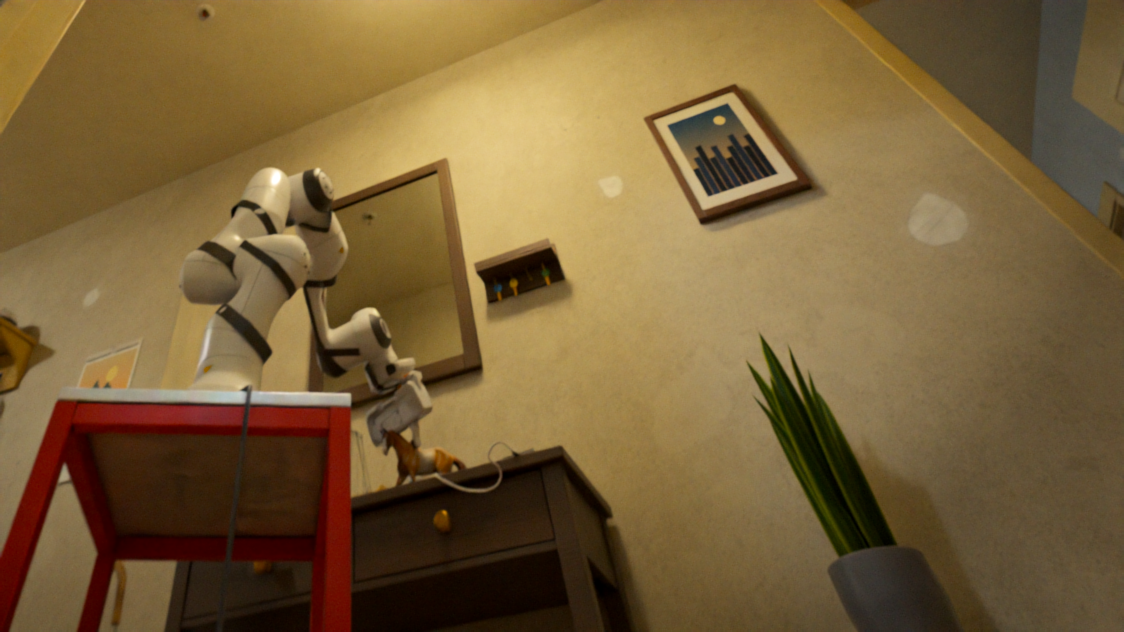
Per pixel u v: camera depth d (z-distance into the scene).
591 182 2.046
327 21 2.682
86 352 2.572
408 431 1.743
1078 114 2.796
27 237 3.390
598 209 1.964
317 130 2.932
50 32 0.874
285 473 0.939
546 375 1.681
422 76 2.856
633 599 1.288
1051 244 1.388
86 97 2.876
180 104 2.912
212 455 0.902
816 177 1.727
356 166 2.627
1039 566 1.083
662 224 1.833
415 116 2.683
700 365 1.532
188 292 1.203
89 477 0.881
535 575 1.208
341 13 2.662
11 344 2.663
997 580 1.092
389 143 2.635
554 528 1.156
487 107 2.520
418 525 1.266
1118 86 2.213
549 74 2.492
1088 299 1.297
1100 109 2.330
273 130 3.013
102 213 3.274
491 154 2.331
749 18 2.231
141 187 3.203
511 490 1.235
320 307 1.582
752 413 1.418
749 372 1.476
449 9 2.664
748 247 1.677
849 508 1.105
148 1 2.607
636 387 1.562
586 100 2.307
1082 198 3.004
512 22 2.708
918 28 2.776
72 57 2.752
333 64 2.807
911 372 1.342
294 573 1.307
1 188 3.183
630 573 1.319
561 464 1.235
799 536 1.243
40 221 3.324
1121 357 1.216
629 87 2.257
